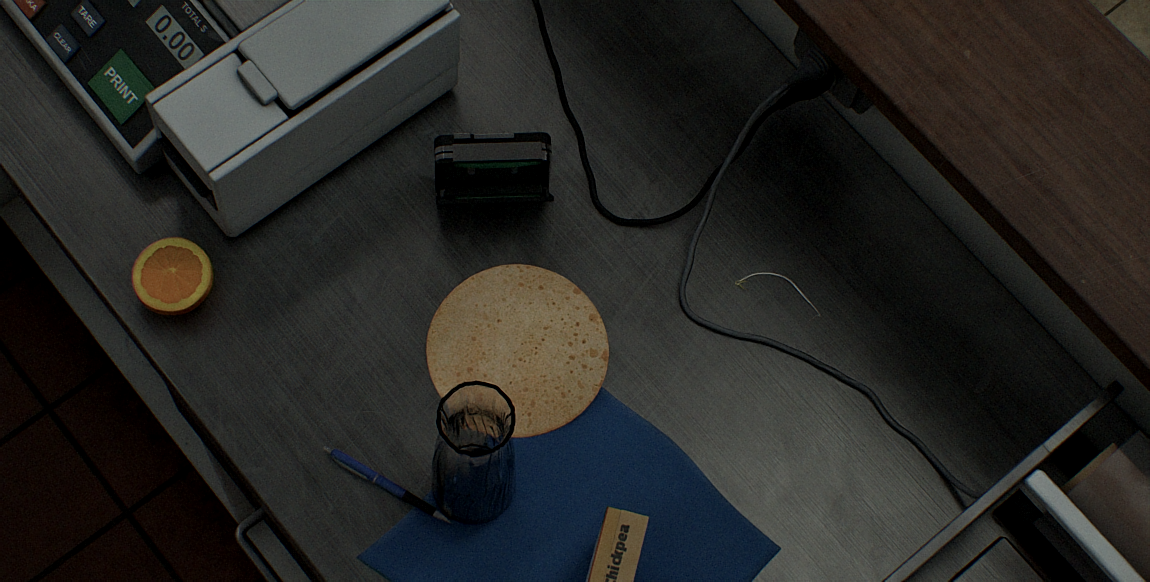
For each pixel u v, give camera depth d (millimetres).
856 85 1562
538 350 1707
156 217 1734
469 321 1714
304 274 1723
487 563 1629
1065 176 1515
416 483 1653
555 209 1767
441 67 1732
